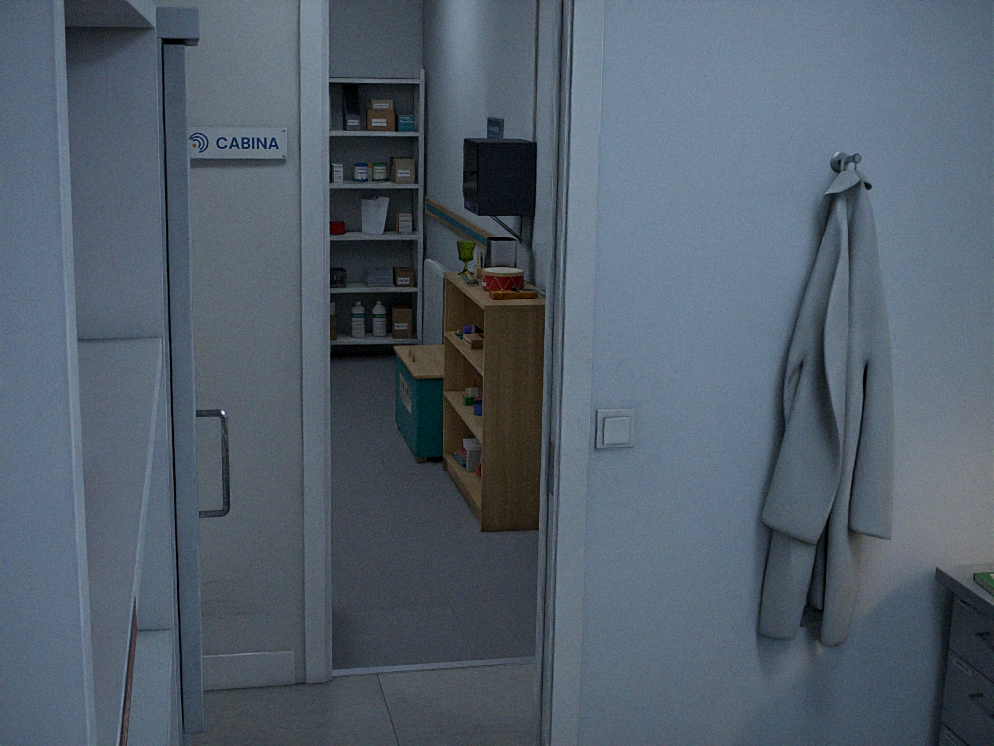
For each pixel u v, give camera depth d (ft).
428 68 28.058
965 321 10.037
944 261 9.898
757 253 9.583
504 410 18.203
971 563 10.489
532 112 19.376
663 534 9.891
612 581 9.886
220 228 12.748
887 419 9.573
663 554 9.925
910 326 9.951
